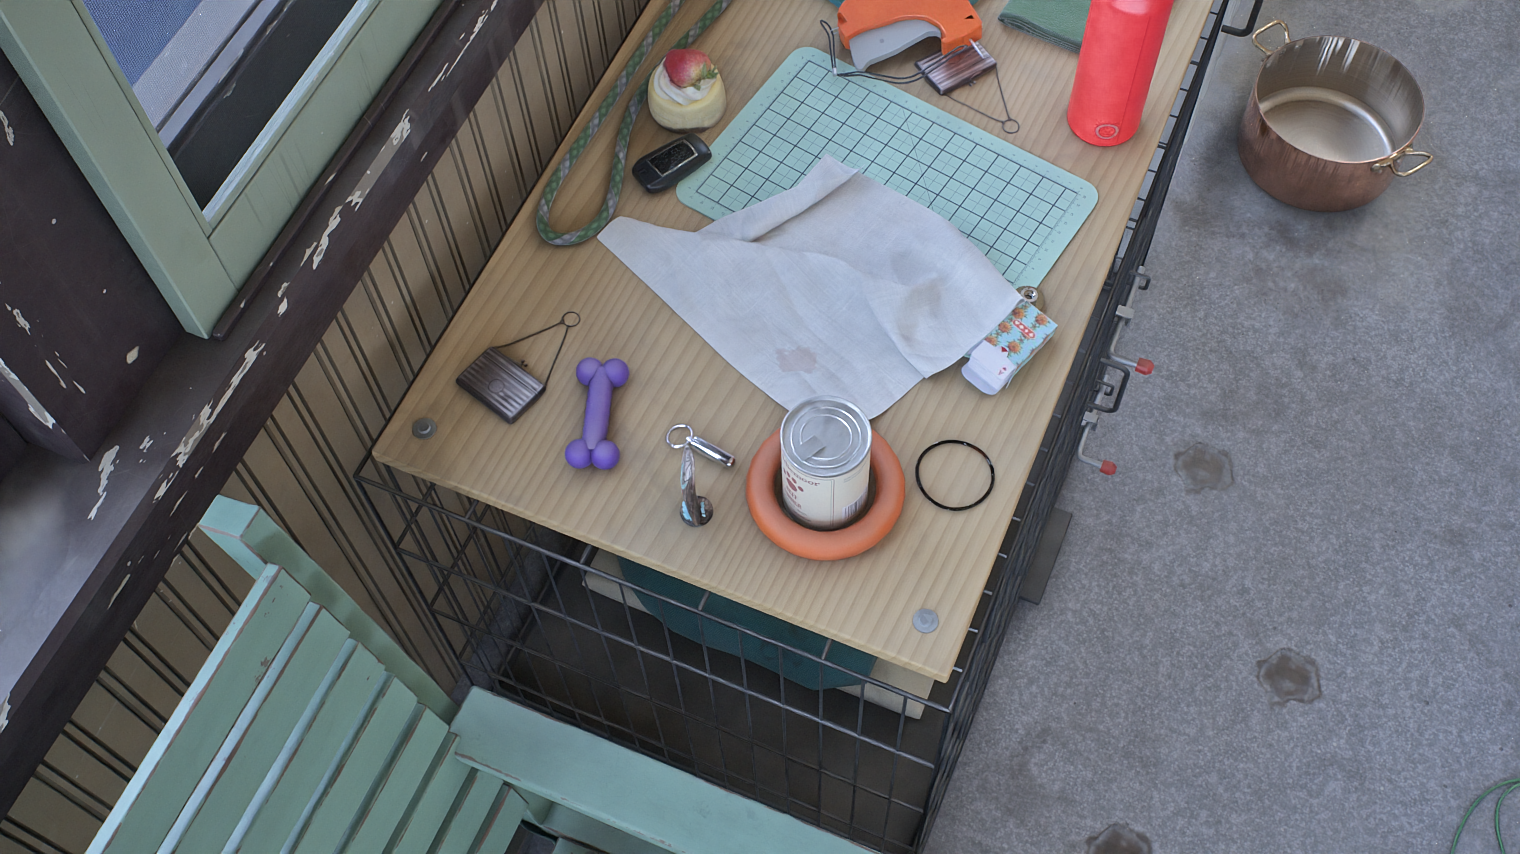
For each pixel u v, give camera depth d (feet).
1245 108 7.735
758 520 4.457
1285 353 7.258
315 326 4.364
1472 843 6.149
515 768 4.255
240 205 3.800
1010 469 4.580
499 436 4.687
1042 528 6.666
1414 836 6.169
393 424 4.718
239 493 4.410
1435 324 7.309
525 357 4.819
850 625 4.359
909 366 4.756
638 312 4.886
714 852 4.111
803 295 4.873
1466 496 6.876
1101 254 4.938
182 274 3.676
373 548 5.367
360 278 4.511
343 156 4.101
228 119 4.000
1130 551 6.799
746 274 4.900
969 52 5.322
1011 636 6.626
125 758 4.321
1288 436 7.047
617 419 4.703
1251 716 6.425
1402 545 6.773
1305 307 7.377
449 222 5.069
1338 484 6.924
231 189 3.768
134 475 3.692
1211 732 6.398
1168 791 6.286
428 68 4.278
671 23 5.467
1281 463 6.983
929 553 4.458
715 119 5.218
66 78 3.096
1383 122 7.836
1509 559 6.726
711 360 4.793
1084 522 6.873
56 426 3.561
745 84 5.322
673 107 5.130
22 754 3.758
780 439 4.249
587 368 4.692
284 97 4.200
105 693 4.117
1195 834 6.200
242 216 3.824
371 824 4.020
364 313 4.736
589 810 4.190
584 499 4.576
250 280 3.918
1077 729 6.421
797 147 5.174
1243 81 8.050
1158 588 6.711
